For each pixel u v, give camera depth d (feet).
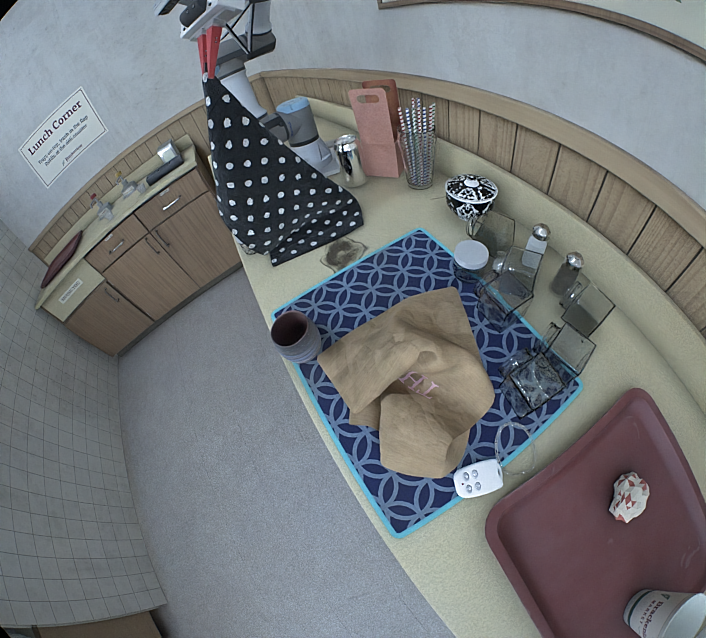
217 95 0.923
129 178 4.313
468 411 1.127
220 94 0.930
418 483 1.029
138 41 2.347
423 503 0.982
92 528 2.445
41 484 1.954
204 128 4.663
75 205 3.779
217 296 6.135
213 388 4.882
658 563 0.505
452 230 1.721
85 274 3.865
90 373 4.551
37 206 3.038
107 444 4.055
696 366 0.795
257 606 2.730
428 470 0.985
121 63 2.474
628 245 1.040
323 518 3.467
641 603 0.388
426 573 0.830
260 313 5.599
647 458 0.805
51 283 3.400
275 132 1.906
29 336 2.965
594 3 0.372
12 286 2.694
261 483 3.852
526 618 0.613
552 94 0.930
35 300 3.371
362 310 1.507
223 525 3.516
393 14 1.261
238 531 3.452
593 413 1.009
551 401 1.081
